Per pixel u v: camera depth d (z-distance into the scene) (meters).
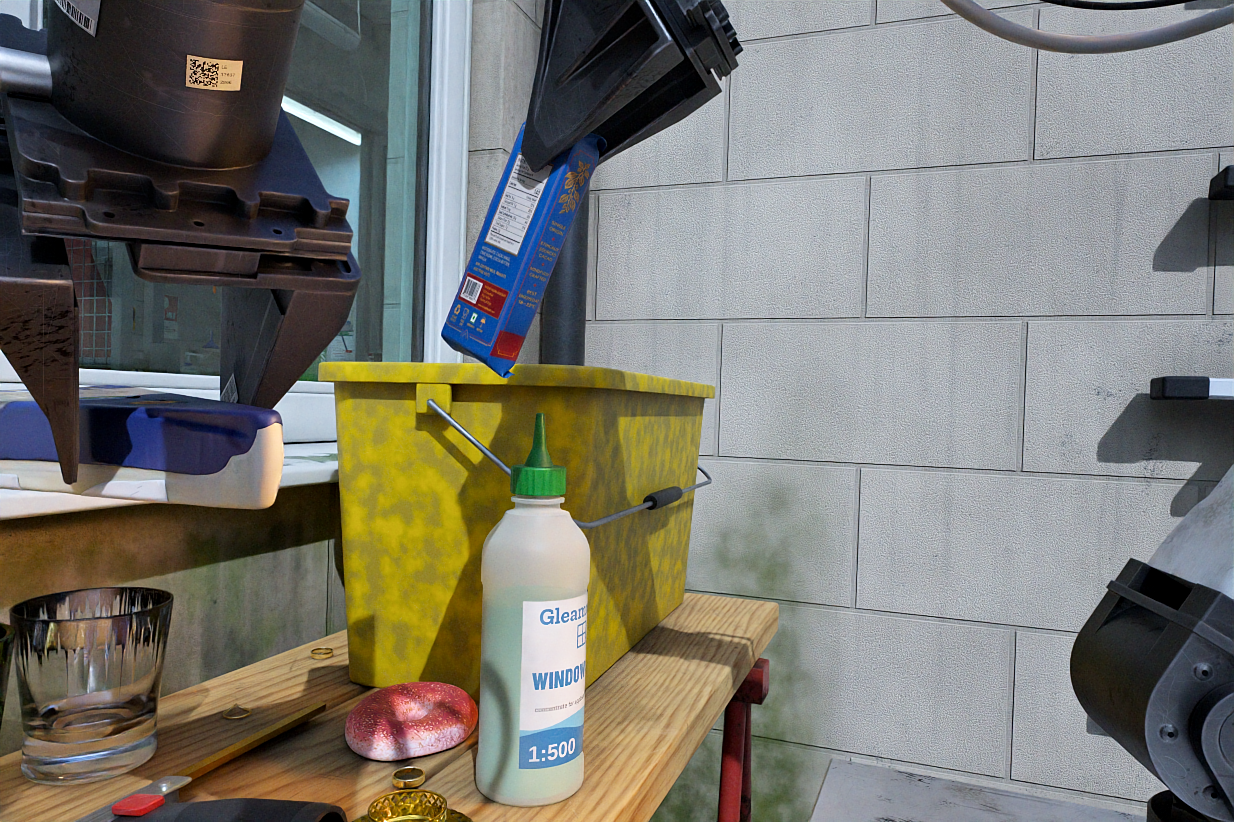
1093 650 0.324
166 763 0.531
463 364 0.617
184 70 0.202
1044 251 1.175
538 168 0.351
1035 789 1.182
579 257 1.281
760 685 0.879
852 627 1.270
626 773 0.537
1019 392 1.187
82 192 0.198
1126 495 1.141
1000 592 1.197
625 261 1.399
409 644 0.665
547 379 0.598
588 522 0.611
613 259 1.406
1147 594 0.325
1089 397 1.156
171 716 0.609
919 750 1.237
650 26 0.327
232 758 0.518
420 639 0.661
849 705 1.272
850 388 1.270
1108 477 1.148
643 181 1.387
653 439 0.801
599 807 0.490
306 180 0.242
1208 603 0.275
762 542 1.318
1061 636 1.170
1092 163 1.154
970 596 1.211
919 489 1.235
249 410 0.238
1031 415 1.182
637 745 0.582
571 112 0.342
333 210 0.243
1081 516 1.160
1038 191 1.178
